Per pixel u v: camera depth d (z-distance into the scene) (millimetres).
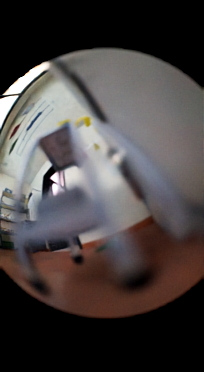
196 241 80
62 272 200
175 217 157
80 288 88
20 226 123
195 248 63
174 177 146
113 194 951
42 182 1973
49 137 429
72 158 671
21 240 93
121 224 798
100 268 221
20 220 134
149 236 375
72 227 124
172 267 69
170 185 189
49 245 1135
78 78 123
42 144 427
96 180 169
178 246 126
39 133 1575
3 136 679
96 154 1295
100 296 55
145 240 350
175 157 118
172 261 88
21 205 162
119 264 87
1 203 985
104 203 143
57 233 116
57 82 635
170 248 146
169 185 191
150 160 239
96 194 153
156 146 151
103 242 793
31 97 589
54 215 189
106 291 73
